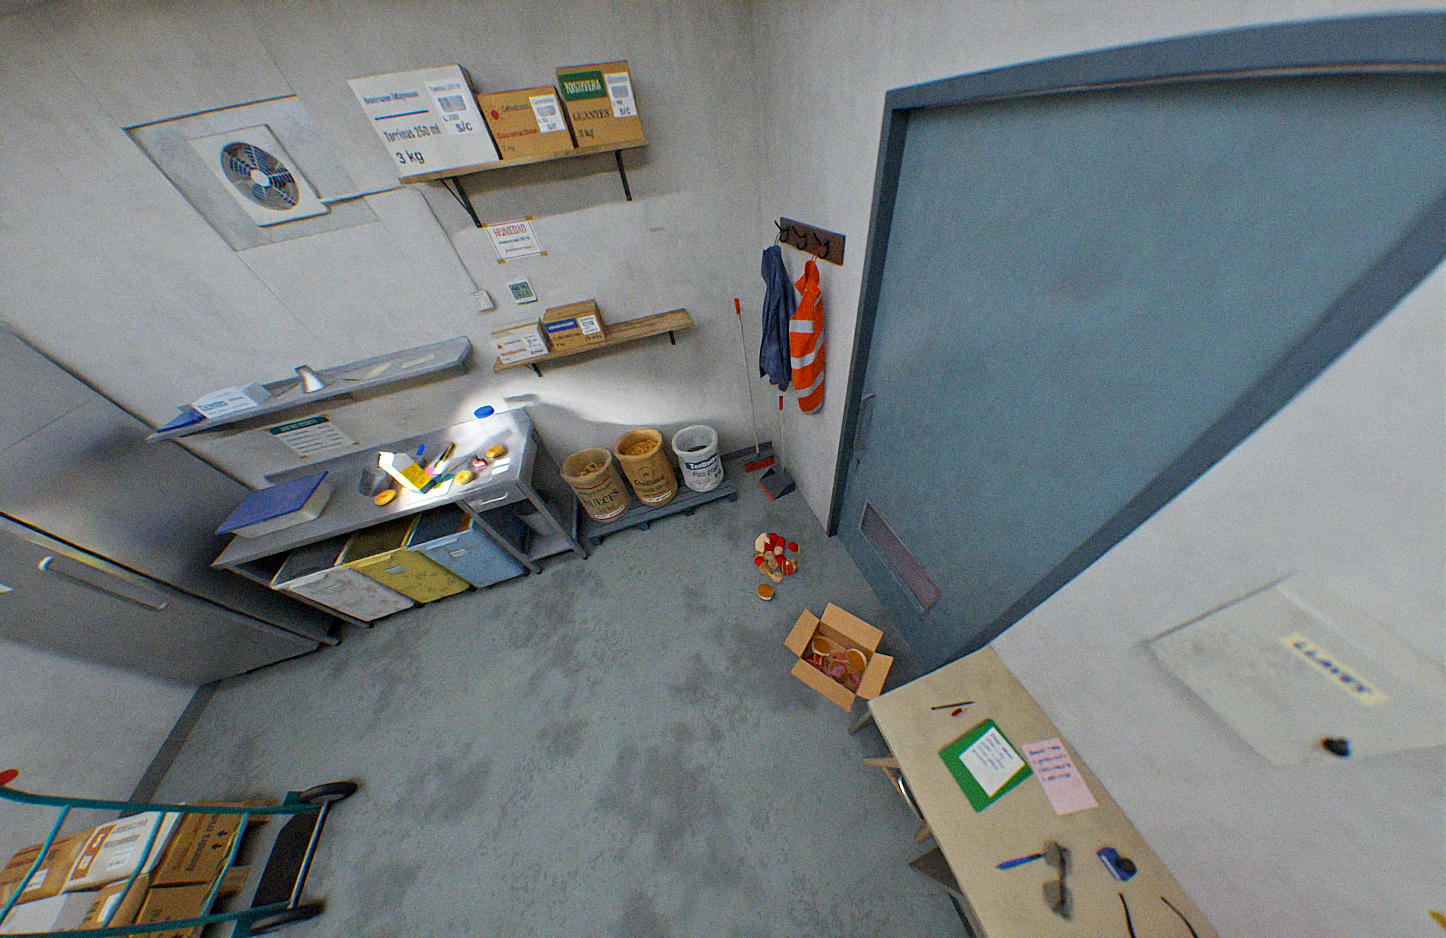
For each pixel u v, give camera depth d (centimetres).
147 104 102.8
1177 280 54.3
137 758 162.7
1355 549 41.7
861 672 179.0
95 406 139.1
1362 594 41.9
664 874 134.3
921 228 99.3
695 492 268.7
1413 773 40.0
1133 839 80.9
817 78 112.4
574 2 121.0
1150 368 61.1
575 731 172.9
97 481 134.3
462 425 209.8
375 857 143.4
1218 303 50.8
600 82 122.2
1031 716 101.5
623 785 155.8
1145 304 59.1
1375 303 35.4
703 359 235.4
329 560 207.5
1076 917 73.5
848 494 202.7
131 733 163.7
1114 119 55.0
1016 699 105.0
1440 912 38.3
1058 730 98.6
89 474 132.5
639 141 134.6
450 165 123.6
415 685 195.4
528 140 126.1
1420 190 32.8
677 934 122.6
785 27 118.9
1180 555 60.6
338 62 112.3
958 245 90.1
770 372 204.1
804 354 159.9
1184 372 56.9
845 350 149.3
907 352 120.9
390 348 173.5
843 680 173.5
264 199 127.7
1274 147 41.4
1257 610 47.9
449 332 177.7
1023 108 66.7
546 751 167.7
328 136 122.5
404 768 166.8
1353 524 41.4
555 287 180.2
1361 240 37.5
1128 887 75.5
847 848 134.7
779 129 143.9
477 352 188.2
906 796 99.4
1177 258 53.5
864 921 120.6
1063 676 92.1
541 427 230.1
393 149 116.1
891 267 115.6
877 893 125.2
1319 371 40.6
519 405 215.4
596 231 170.0
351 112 120.7
